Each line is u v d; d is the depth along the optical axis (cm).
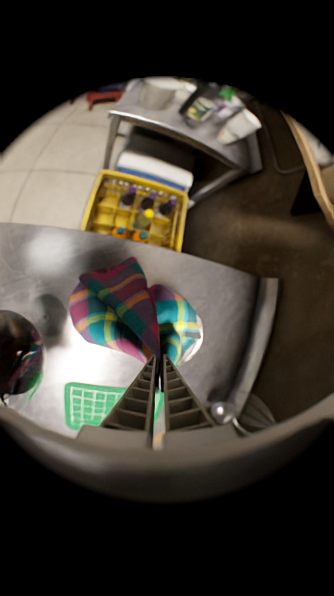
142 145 65.6
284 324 35.8
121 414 5.4
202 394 40.4
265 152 40.2
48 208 85.1
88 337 19.5
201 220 81.8
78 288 21.8
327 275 25.4
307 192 23.2
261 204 45.8
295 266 34.5
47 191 82.1
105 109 80.9
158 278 32.1
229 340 41.5
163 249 31.9
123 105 26.3
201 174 86.4
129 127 74.1
